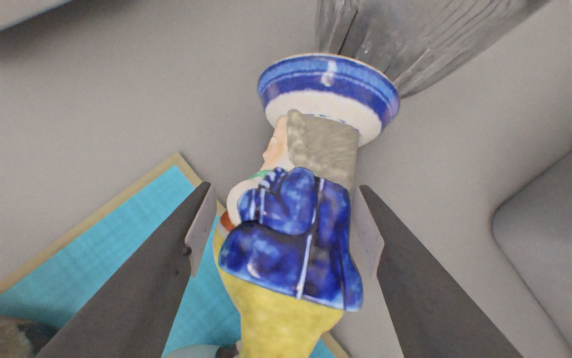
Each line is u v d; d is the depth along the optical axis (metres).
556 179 0.147
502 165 0.172
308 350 0.094
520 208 0.144
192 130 0.155
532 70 0.186
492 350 0.052
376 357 0.146
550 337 0.157
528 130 0.178
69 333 0.053
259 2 0.173
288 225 0.095
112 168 0.148
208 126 0.157
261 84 0.121
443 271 0.070
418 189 0.164
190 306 0.137
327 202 0.102
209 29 0.167
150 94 0.156
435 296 0.063
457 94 0.177
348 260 0.100
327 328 0.098
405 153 0.166
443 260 0.158
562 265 0.127
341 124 0.112
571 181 0.135
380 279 0.083
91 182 0.145
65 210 0.142
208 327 0.137
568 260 0.123
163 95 0.157
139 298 0.061
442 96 0.175
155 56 0.160
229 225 0.106
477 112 0.176
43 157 0.145
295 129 0.109
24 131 0.146
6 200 0.140
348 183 0.110
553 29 0.193
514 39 0.189
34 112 0.148
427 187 0.164
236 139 0.157
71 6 0.160
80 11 0.160
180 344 0.134
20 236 0.138
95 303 0.059
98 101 0.153
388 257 0.078
